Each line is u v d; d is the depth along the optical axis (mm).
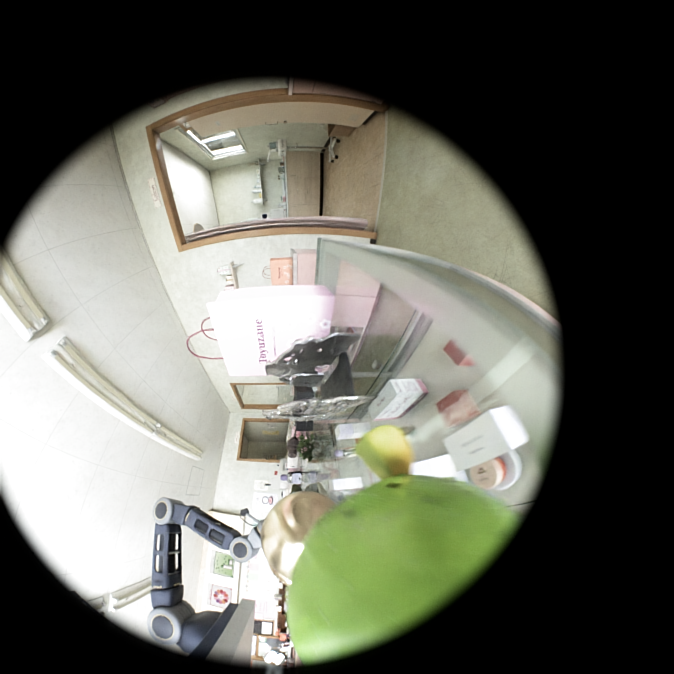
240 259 1415
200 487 2284
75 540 398
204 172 1876
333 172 1489
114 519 769
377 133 463
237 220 2918
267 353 316
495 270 276
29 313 366
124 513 884
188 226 1882
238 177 2166
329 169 1573
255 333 285
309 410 167
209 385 2991
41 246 332
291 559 102
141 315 1339
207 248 1318
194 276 1543
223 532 328
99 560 472
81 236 567
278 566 104
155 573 228
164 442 1614
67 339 648
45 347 502
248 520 2387
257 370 352
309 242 1253
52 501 381
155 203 915
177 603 185
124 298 1104
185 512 380
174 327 1914
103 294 886
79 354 738
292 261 1162
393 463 58
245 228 1303
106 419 948
